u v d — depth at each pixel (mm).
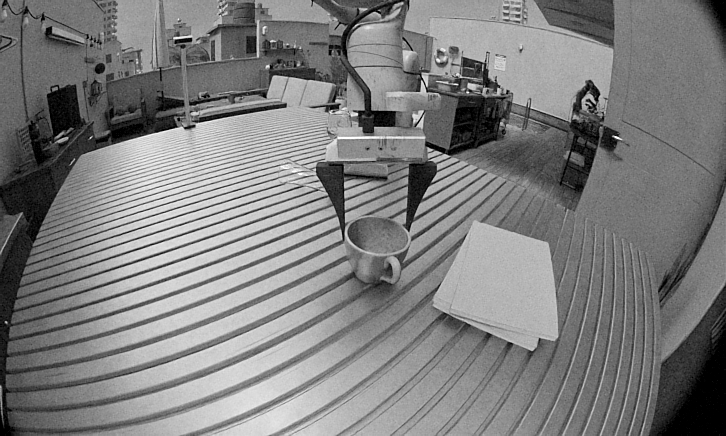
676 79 385
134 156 781
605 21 2189
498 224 507
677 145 475
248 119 1204
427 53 8943
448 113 2945
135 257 363
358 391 227
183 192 584
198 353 239
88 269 307
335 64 4563
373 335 287
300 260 411
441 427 168
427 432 165
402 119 870
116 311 259
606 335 199
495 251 382
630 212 800
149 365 208
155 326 256
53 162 782
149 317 267
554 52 5402
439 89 3006
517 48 6378
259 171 694
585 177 2839
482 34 7187
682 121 415
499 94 3640
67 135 1131
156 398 168
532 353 228
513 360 225
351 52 296
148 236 418
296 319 306
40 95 1059
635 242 774
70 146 1041
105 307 255
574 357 194
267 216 515
